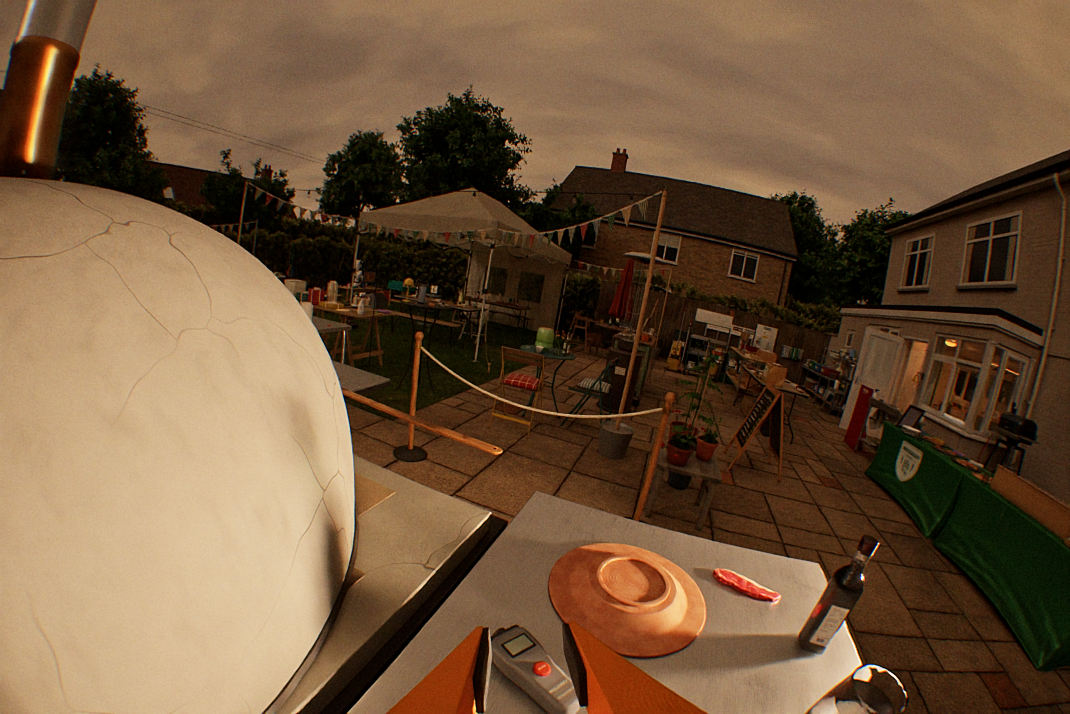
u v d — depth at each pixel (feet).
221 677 0.711
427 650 1.422
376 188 72.883
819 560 7.758
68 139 19.702
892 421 14.467
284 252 38.246
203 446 0.841
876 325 23.698
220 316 1.067
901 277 25.266
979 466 8.952
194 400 0.851
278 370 1.287
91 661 0.371
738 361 35.309
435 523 2.345
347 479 1.765
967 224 16.461
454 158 44.532
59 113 1.128
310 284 43.313
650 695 0.177
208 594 0.736
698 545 2.580
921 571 7.180
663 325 36.852
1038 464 9.650
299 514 1.205
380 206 77.342
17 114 0.807
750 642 1.694
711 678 1.465
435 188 45.111
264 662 0.901
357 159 74.014
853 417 18.341
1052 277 9.616
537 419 14.302
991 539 6.180
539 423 13.990
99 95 22.945
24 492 0.342
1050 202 9.267
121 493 0.566
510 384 12.421
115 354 0.638
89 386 0.547
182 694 0.569
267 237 35.047
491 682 1.337
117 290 0.693
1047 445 9.316
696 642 1.693
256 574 0.929
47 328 0.466
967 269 16.666
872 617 5.724
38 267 0.469
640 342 18.773
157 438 0.702
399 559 1.948
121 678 0.425
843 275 36.000
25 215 0.471
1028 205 10.881
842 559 7.814
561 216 45.846
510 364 22.101
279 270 38.303
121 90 23.431
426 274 43.858
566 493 9.520
